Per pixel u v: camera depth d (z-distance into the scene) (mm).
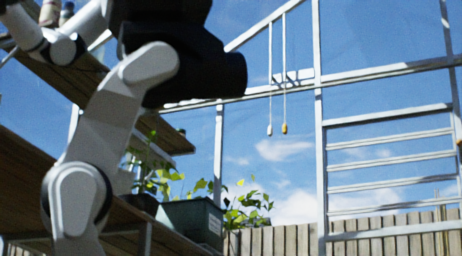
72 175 1325
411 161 2878
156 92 1521
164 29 1554
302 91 3181
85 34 1806
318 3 3390
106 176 1383
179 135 3132
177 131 3118
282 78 3273
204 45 1564
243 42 3477
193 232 2846
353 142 3017
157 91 1519
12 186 1856
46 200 1323
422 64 3020
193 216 2877
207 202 2898
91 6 1836
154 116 2957
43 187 1337
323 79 3190
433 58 3010
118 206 1975
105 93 1440
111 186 1378
